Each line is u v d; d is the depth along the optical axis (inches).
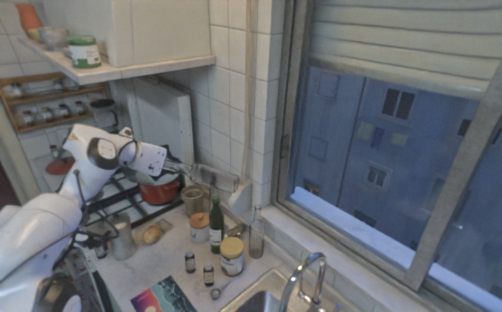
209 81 50.63
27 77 70.70
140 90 67.06
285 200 49.99
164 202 61.22
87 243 46.30
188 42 44.18
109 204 62.64
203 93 53.23
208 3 44.36
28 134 75.49
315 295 39.80
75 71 36.52
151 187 58.63
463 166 28.83
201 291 45.26
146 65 40.20
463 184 29.34
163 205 63.03
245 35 40.78
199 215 52.80
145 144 38.27
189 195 59.23
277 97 43.25
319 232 46.00
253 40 39.97
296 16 37.00
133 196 65.83
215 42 46.06
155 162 39.21
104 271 48.25
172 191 61.30
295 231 47.17
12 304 19.61
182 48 43.88
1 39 66.16
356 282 39.44
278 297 44.51
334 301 43.64
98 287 56.03
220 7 42.72
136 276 47.47
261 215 50.38
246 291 45.19
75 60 37.19
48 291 20.24
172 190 61.19
